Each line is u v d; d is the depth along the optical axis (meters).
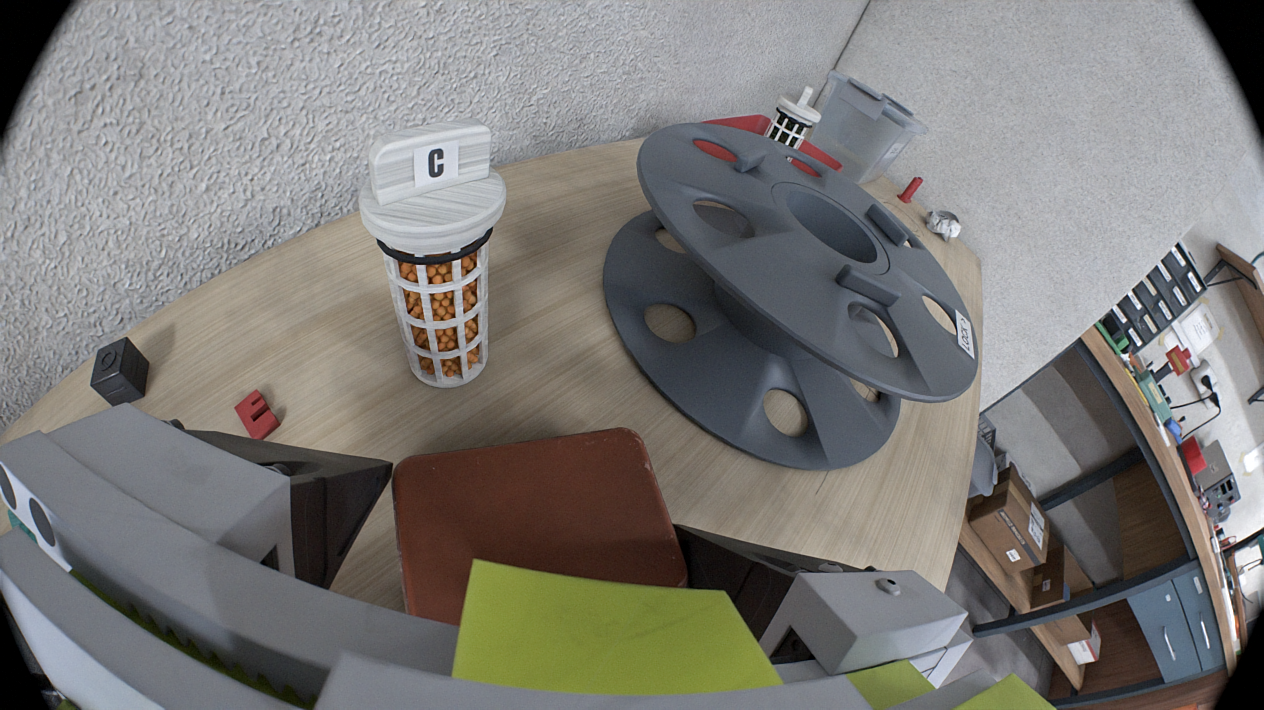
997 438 1.232
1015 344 0.529
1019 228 0.447
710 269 0.125
